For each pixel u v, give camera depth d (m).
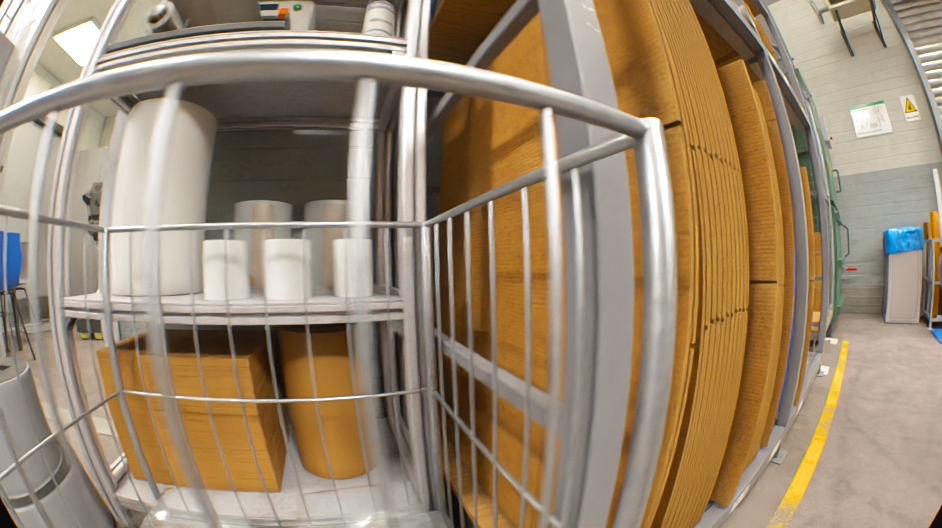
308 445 0.536
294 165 0.834
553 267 0.104
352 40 0.481
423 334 0.506
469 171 0.703
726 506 0.339
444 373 0.806
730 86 0.415
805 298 0.512
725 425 0.330
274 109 0.703
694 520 0.321
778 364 0.486
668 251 0.123
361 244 0.080
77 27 0.673
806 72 1.630
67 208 0.254
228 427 0.426
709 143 0.311
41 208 1.149
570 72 0.200
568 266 0.215
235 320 0.394
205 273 0.414
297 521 0.393
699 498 0.317
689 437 0.282
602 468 0.188
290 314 0.438
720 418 0.319
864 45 0.894
